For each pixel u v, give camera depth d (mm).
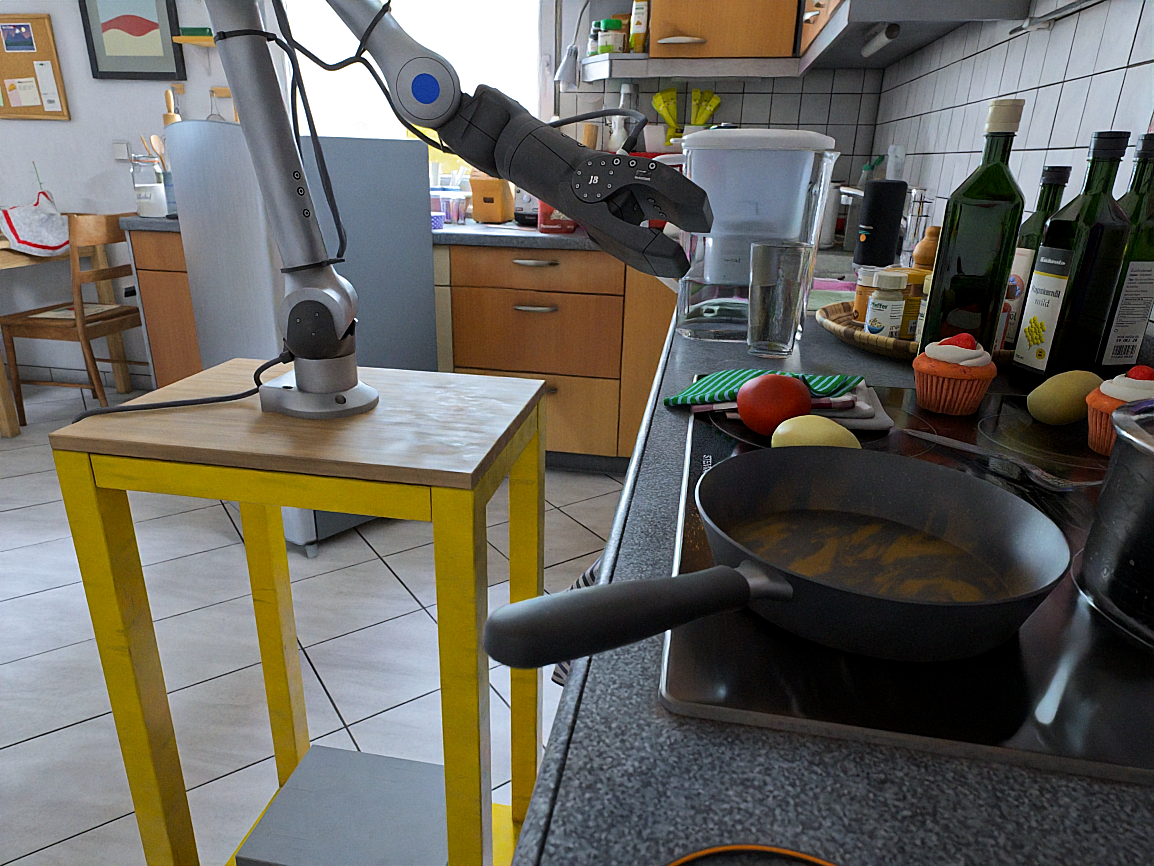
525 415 835
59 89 3179
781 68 2389
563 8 2735
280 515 1069
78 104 3202
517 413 808
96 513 744
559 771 310
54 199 3373
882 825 288
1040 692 356
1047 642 394
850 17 1443
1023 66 1393
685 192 649
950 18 1414
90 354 2959
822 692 353
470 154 730
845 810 295
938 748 324
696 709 341
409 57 693
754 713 338
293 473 690
